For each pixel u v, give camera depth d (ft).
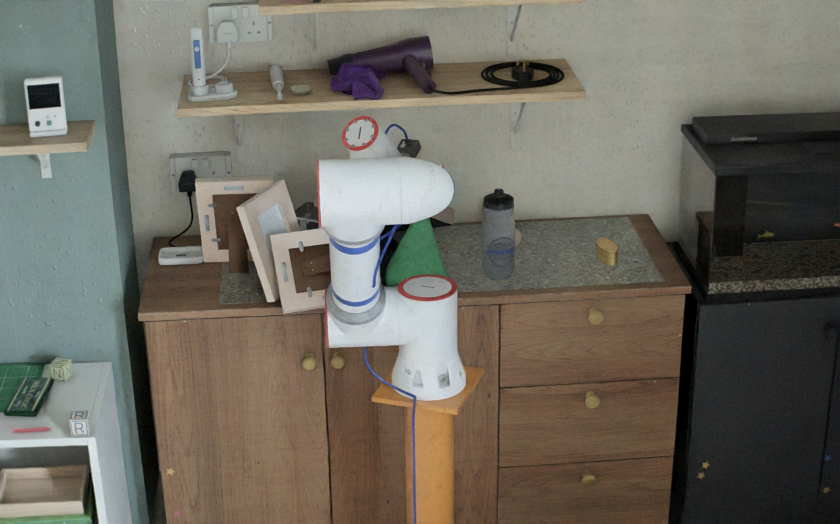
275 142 11.424
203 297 10.551
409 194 8.087
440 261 10.671
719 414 11.249
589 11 11.181
